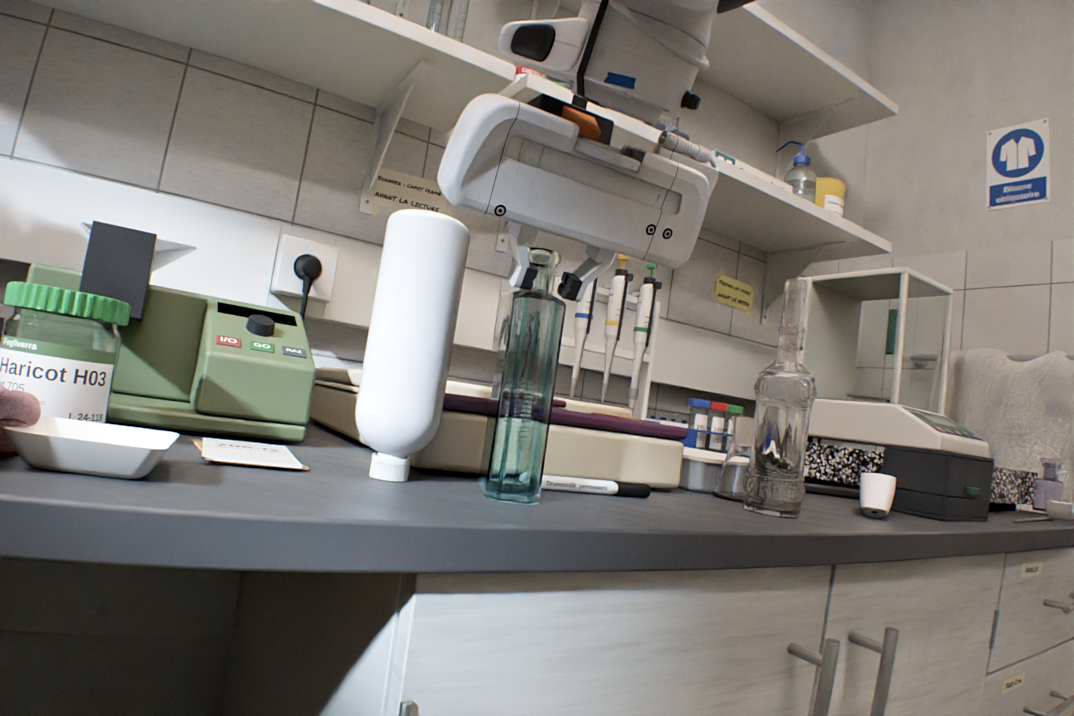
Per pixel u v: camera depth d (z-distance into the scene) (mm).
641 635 433
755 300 1514
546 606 394
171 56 890
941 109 1570
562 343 996
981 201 1454
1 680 778
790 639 516
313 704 485
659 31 369
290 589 608
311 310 951
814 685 539
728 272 1467
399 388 441
